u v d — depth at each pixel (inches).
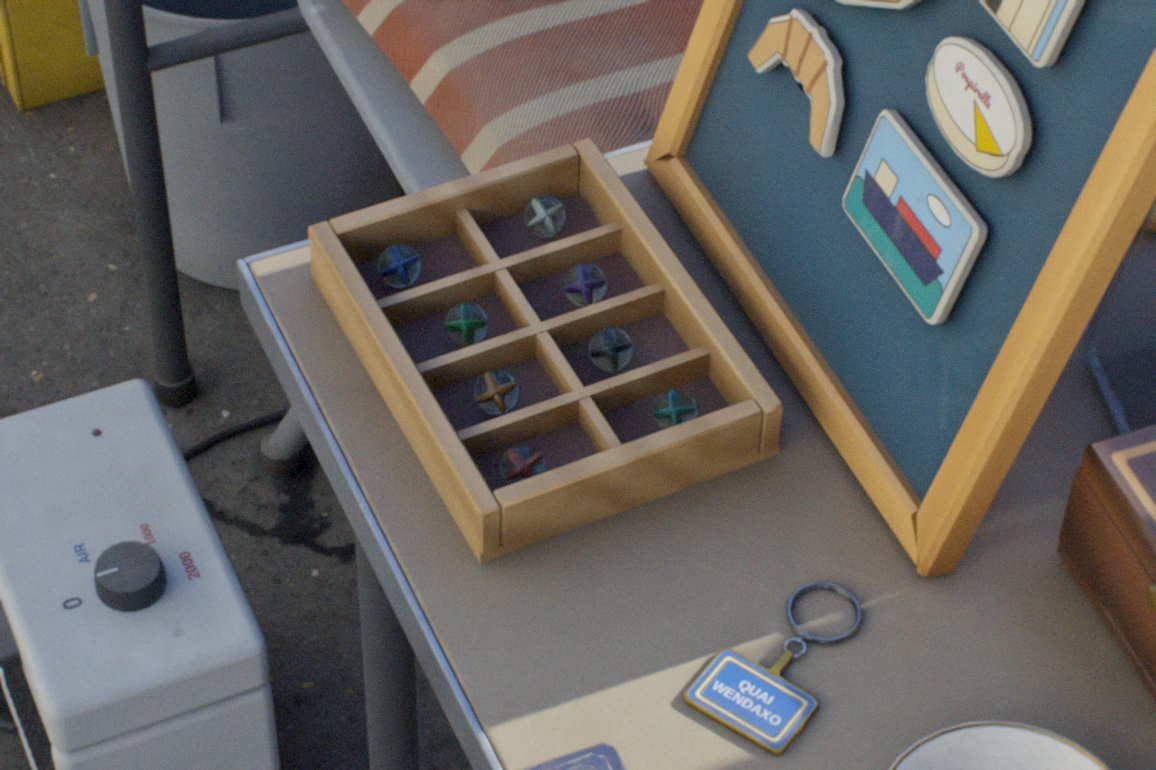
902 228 33.53
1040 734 31.81
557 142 49.65
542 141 49.70
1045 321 31.30
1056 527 34.85
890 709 32.79
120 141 72.38
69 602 53.83
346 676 64.74
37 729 56.28
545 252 37.18
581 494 34.18
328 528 67.92
